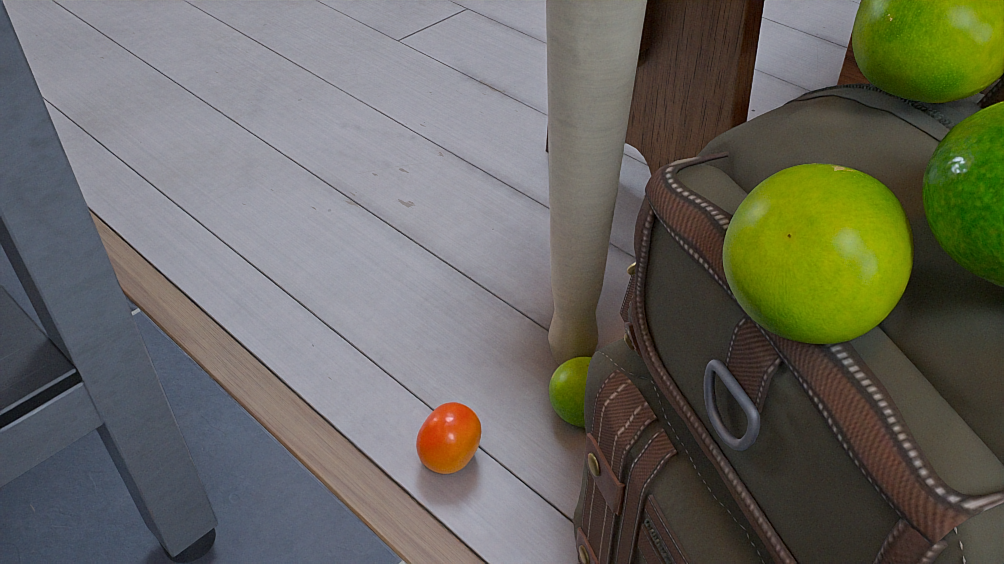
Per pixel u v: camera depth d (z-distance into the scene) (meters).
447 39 1.285
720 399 0.388
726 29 0.797
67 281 0.475
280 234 0.958
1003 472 0.281
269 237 0.954
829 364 0.315
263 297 0.885
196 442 0.754
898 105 0.376
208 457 0.742
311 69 1.222
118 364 0.527
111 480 0.726
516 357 0.823
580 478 0.724
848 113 0.385
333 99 1.164
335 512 0.702
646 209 0.407
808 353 0.322
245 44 1.277
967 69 0.335
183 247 0.943
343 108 1.147
